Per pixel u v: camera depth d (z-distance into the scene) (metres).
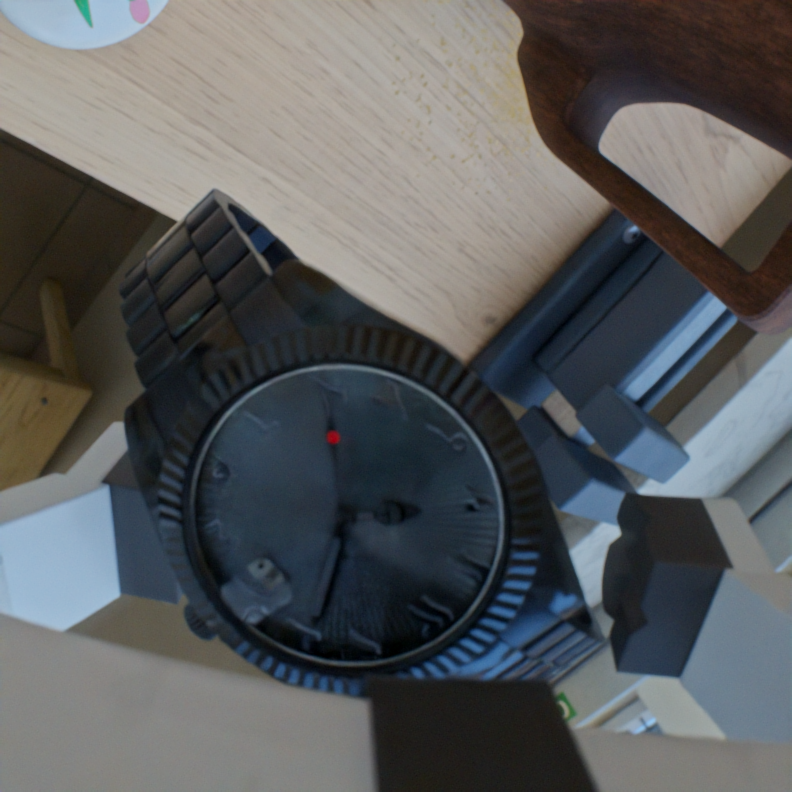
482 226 0.343
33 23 0.175
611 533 0.477
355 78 0.269
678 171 0.376
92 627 0.958
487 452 0.066
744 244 0.531
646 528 0.077
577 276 0.374
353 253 0.322
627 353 0.356
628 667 0.076
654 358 0.353
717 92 0.162
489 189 0.330
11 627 0.051
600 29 0.185
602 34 0.185
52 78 0.228
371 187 0.304
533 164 0.331
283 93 0.262
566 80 0.206
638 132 0.345
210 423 0.073
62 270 1.334
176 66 0.241
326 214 0.304
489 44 0.281
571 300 0.383
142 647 0.869
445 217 0.330
